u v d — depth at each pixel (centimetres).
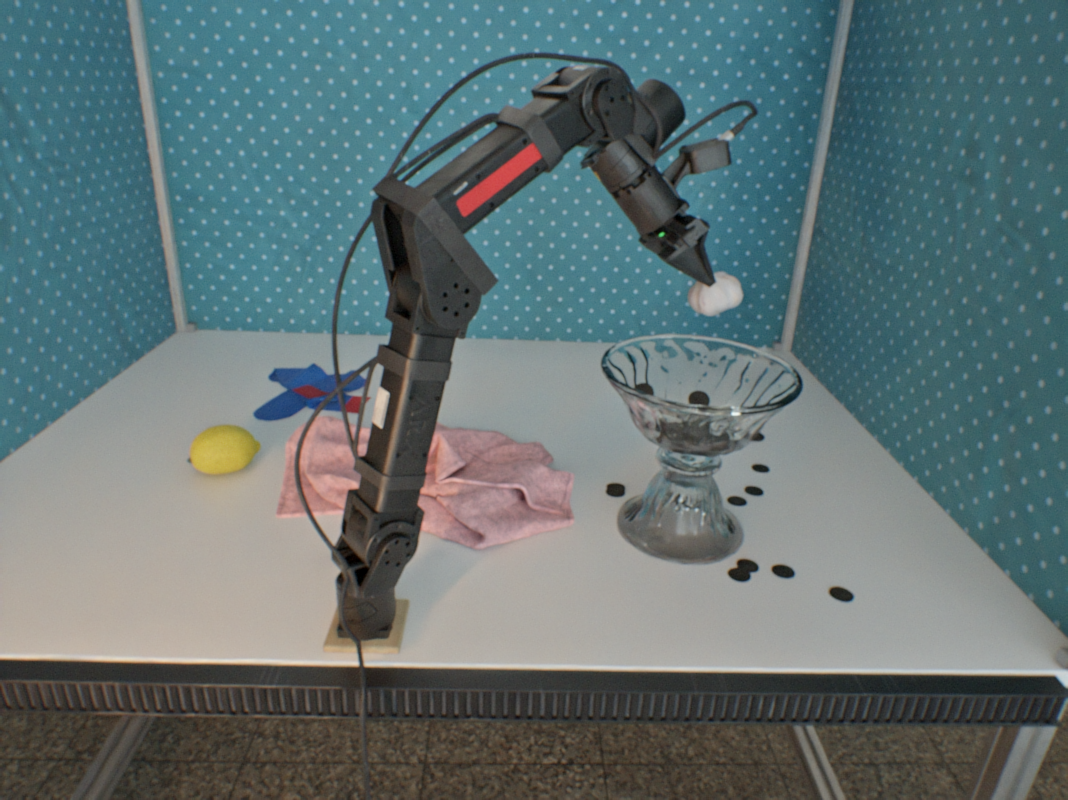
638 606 86.0
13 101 110.3
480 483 102.4
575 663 77.1
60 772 157.5
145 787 155.3
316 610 82.9
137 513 99.1
